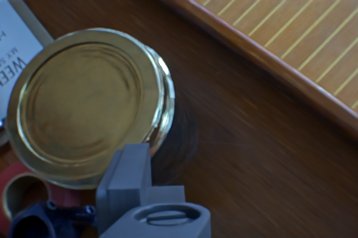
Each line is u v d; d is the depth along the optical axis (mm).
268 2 1349
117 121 240
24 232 280
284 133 299
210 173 305
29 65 266
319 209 279
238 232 289
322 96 279
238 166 301
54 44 265
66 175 238
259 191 293
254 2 1362
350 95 1200
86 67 255
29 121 256
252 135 305
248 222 289
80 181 236
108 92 246
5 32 386
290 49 1286
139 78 244
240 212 292
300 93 284
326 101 277
